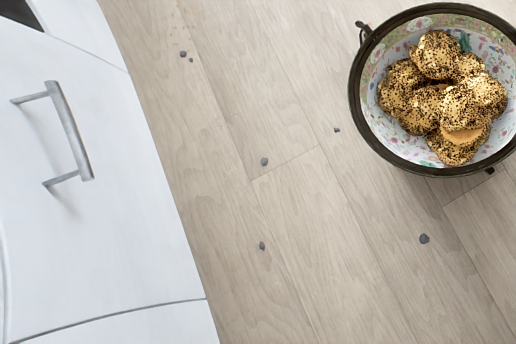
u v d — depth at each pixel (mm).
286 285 983
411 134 992
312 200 1058
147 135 991
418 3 1286
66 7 1019
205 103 1152
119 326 673
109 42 1072
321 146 1111
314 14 1266
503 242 1026
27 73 804
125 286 710
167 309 762
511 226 1041
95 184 766
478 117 905
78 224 698
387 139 951
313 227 1033
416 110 917
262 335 943
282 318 956
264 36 1235
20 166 687
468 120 885
